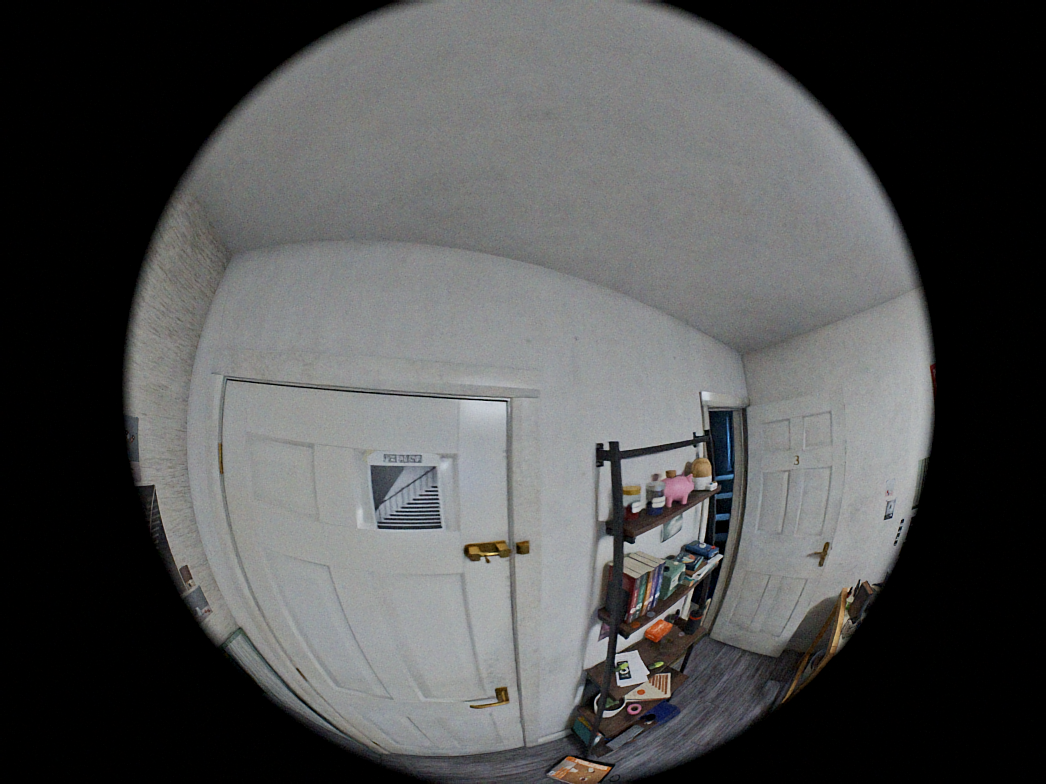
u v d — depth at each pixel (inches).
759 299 24.71
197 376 6.59
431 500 16.63
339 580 11.22
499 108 7.56
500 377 20.22
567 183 14.13
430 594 14.39
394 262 18.68
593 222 18.25
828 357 23.88
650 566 18.14
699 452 31.70
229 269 9.03
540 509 19.26
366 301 17.11
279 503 10.81
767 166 5.84
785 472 31.49
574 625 18.15
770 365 41.33
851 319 15.42
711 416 139.20
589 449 23.11
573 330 25.18
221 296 8.68
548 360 23.16
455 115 7.65
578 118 8.24
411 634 12.13
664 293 28.83
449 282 20.61
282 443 12.26
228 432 8.86
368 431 15.73
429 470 17.09
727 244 16.84
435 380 18.00
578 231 19.59
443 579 15.49
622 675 13.35
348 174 9.63
